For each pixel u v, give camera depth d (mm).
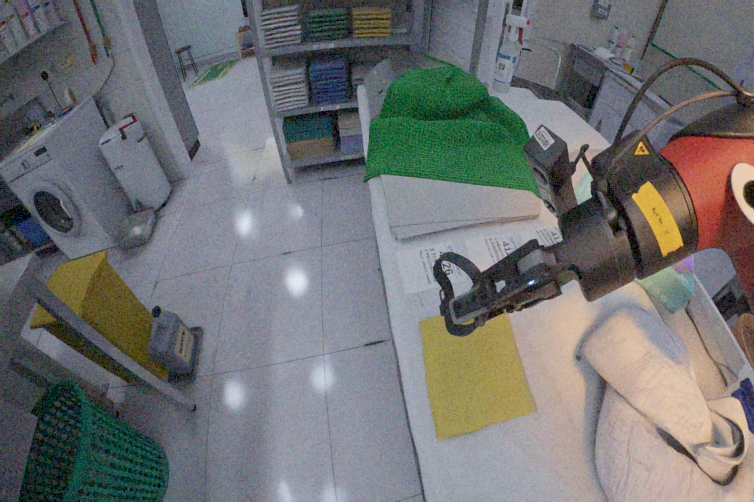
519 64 2082
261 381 1052
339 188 1834
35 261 278
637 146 181
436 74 628
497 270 212
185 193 1669
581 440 297
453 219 475
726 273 1069
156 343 829
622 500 209
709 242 154
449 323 301
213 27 3296
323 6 1413
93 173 1054
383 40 1387
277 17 1140
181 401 827
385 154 562
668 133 1392
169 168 1653
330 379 1113
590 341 340
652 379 244
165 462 740
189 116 1838
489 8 1025
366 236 1605
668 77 2072
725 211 135
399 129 564
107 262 664
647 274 183
